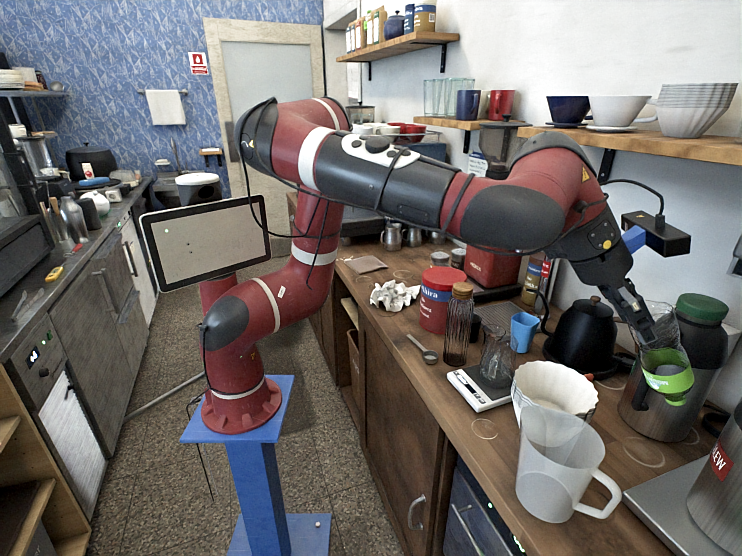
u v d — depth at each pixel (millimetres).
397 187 457
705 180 833
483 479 720
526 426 767
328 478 1696
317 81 3497
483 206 420
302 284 866
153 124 3252
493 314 1206
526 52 1252
